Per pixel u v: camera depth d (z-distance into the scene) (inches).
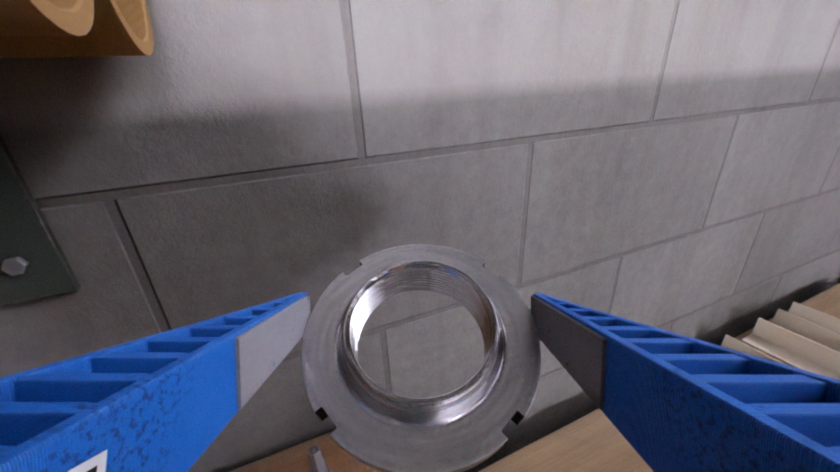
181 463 2.76
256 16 10.33
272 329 4.37
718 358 2.98
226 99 10.78
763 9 18.92
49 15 4.23
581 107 16.41
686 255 25.15
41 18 4.17
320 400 4.87
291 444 16.89
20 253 9.98
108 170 10.27
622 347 3.31
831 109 25.76
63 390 2.49
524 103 15.09
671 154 20.31
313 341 5.43
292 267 13.63
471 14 12.80
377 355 17.00
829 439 2.10
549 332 5.05
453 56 13.11
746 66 20.10
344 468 15.32
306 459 15.76
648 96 17.88
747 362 2.96
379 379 17.63
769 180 25.95
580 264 20.68
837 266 39.03
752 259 29.72
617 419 3.38
